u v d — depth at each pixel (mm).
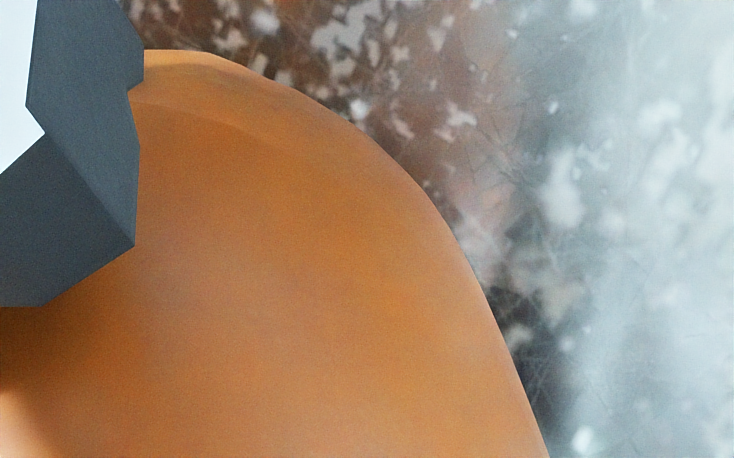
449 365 102
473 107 132
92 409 90
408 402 98
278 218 98
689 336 143
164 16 129
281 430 92
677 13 128
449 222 137
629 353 144
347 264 99
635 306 141
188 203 97
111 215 81
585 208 137
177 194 97
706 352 144
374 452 95
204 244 95
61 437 90
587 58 130
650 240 138
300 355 94
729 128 133
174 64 108
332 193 102
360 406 95
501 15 129
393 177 109
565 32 129
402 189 109
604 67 131
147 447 89
